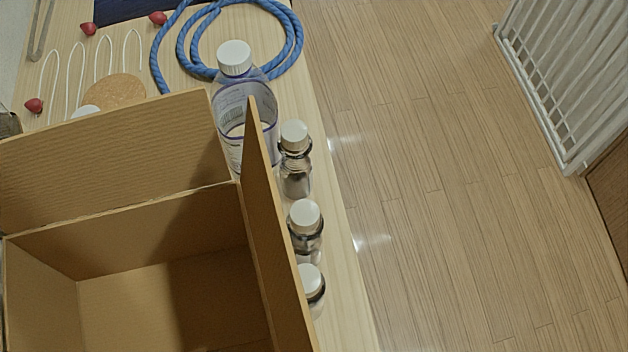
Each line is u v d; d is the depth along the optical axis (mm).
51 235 381
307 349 232
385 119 1662
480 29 1880
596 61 1351
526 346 1301
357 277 519
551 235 1464
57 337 413
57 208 355
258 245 338
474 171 1571
